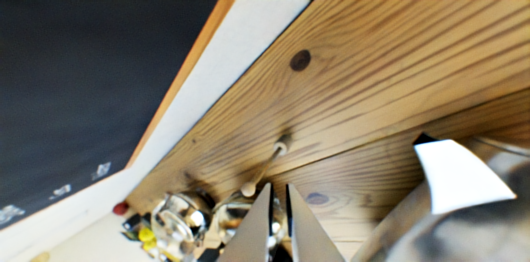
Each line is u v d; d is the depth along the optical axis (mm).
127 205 843
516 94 116
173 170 425
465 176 92
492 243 89
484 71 118
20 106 61
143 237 761
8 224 158
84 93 73
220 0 74
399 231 129
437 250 106
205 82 167
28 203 143
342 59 153
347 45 147
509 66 112
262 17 124
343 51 150
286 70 181
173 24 70
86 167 150
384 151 172
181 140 343
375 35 135
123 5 52
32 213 172
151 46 73
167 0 59
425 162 98
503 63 112
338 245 269
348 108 169
